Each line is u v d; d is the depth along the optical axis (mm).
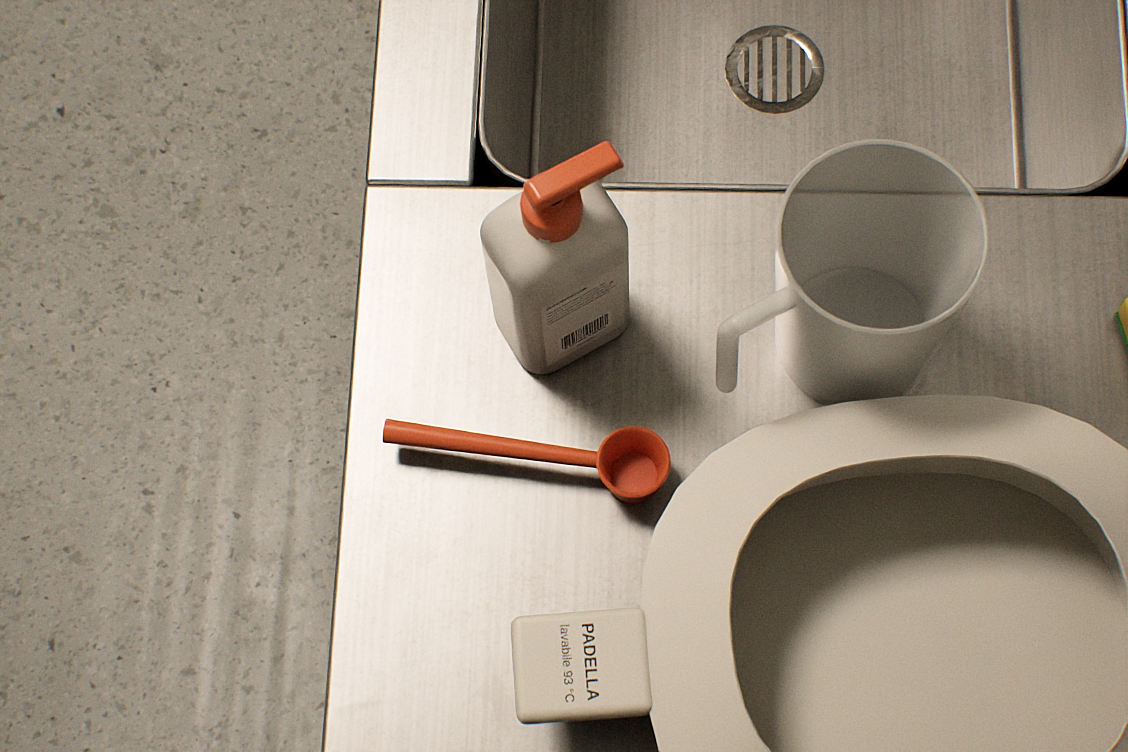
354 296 2214
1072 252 1225
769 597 1151
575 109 1581
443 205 1252
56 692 2067
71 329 2212
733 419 1195
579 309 1137
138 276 2232
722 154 1562
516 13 1463
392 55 1292
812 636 1142
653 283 1228
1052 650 1134
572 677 1076
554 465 1188
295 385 2179
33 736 2052
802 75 1583
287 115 2298
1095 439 1114
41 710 2061
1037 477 1157
